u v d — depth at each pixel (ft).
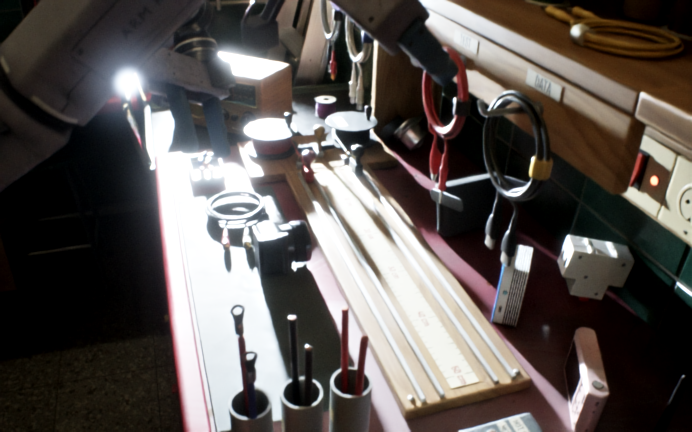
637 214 2.464
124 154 7.825
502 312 2.423
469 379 2.132
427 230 3.093
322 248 2.861
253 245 2.937
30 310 6.678
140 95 4.977
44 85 1.247
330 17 5.494
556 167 2.975
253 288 2.647
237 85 4.400
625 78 1.403
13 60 1.241
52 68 1.237
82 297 6.911
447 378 2.136
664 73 1.455
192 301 2.573
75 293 6.971
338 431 1.744
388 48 1.467
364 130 3.712
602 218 2.696
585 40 1.630
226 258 2.839
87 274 7.299
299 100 5.322
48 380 5.770
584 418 1.931
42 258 7.379
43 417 5.369
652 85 1.365
